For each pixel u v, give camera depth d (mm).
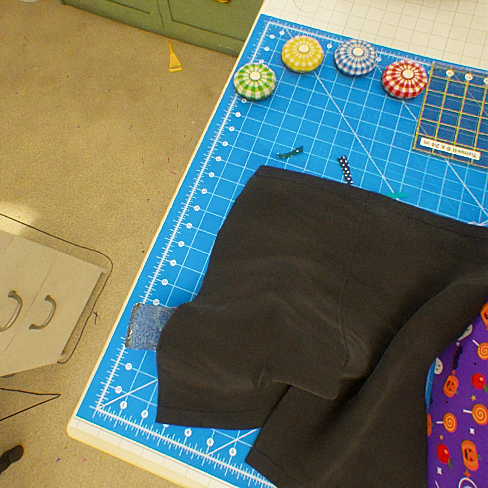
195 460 294
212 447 297
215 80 1540
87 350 1189
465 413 263
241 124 397
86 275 1092
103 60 1577
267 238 346
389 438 296
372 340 319
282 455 292
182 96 1514
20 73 1553
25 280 809
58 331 1042
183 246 352
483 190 370
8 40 1608
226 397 298
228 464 293
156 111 1491
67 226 1329
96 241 1310
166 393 306
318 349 264
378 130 394
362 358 297
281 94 410
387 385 288
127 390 311
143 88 1529
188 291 338
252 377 243
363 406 277
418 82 396
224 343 259
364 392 283
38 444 1104
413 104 405
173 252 350
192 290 338
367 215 357
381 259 340
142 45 1603
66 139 1449
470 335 285
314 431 292
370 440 295
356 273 337
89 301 1240
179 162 1413
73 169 1405
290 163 381
